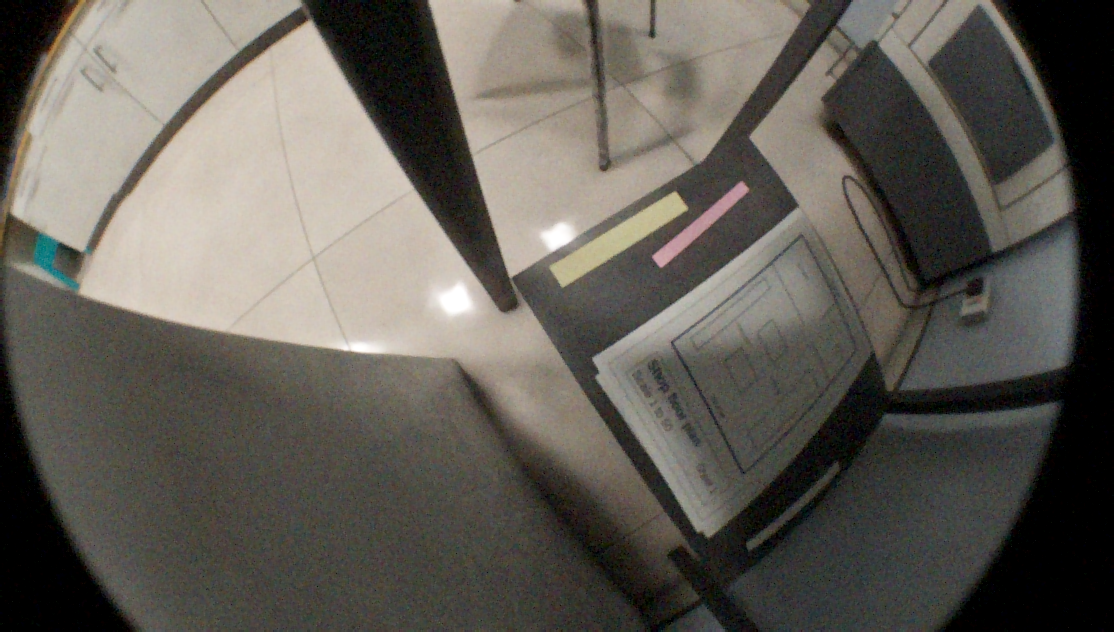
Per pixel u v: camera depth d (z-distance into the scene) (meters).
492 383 0.599
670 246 0.454
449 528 0.202
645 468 0.385
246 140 0.743
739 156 0.495
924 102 0.369
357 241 0.662
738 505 0.354
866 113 0.571
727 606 0.282
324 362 0.199
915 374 0.443
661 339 0.413
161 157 0.760
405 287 0.639
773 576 0.338
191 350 0.088
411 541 0.153
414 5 0.083
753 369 0.402
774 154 0.725
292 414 0.137
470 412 0.481
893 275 0.649
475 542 0.217
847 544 0.272
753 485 0.360
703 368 0.404
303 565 0.076
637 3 0.862
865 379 0.401
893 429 0.396
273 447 0.109
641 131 0.726
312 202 0.685
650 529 0.525
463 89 0.755
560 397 0.593
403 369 0.339
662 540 0.517
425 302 0.633
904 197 0.566
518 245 0.660
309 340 0.611
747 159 0.494
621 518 0.533
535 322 0.626
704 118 0.743
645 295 0.440
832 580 0.229
